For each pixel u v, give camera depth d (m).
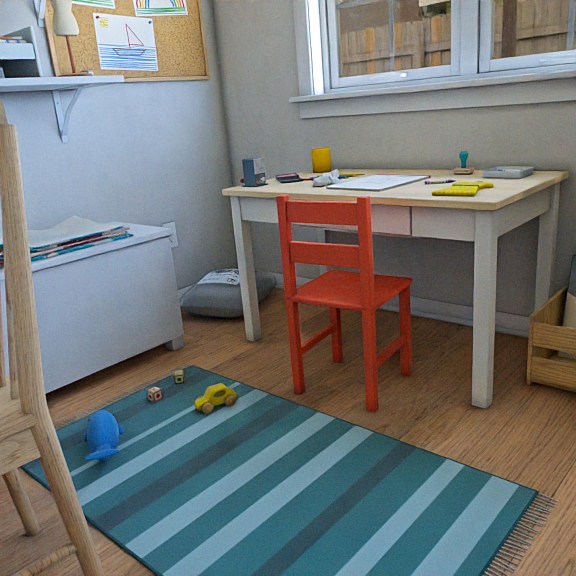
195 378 1.920
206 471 1.418
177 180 2.585
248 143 2.685
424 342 2.053
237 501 1.300
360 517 1.216
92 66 2.199
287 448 1.483
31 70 1.827
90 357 1.902
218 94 2.685
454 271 2.161
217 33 2.614
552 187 1.752
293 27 2.327
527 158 1.865
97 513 1.301
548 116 1.787
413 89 2.000
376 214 1.649
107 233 1.926
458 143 2.006
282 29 2.366
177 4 2.437
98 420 1.534
